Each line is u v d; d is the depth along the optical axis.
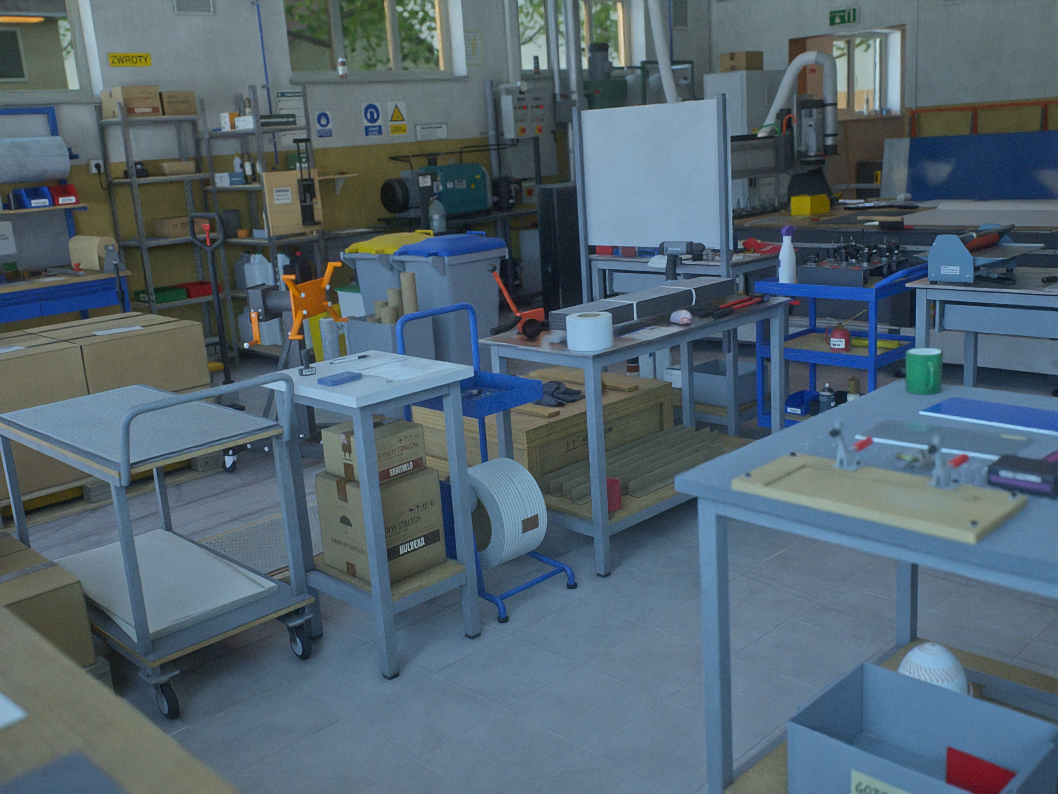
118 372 4.755
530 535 3.451
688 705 2.795
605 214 5.048
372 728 2.791
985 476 1.862
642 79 10.004
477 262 6.202
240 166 7.770
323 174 8.438
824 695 2.119
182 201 7.641
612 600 3.449
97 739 1.173
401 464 3.089
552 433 4.196
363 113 8.626
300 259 7.421
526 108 8.869
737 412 4.807
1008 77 9.521
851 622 3.187
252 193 7.998
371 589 3.068
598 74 9.894
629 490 3.831
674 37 11.251
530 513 3.431
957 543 1.597
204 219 7.433
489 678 3.007
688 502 4.294
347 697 2.957
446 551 3.491
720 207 4.532
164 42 7.402
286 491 3.099
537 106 8.950
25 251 6.893
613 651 3.112
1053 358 5.400
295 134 8.213
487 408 3.277
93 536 4.386
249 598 3.143
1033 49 9.321
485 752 2.646
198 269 7.787
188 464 5.176
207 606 3.078
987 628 3.093
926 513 1.664
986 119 9.739
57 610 2.849
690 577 3.583
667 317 3.962
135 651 2.885
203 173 7.357
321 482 3.172
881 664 2.578
